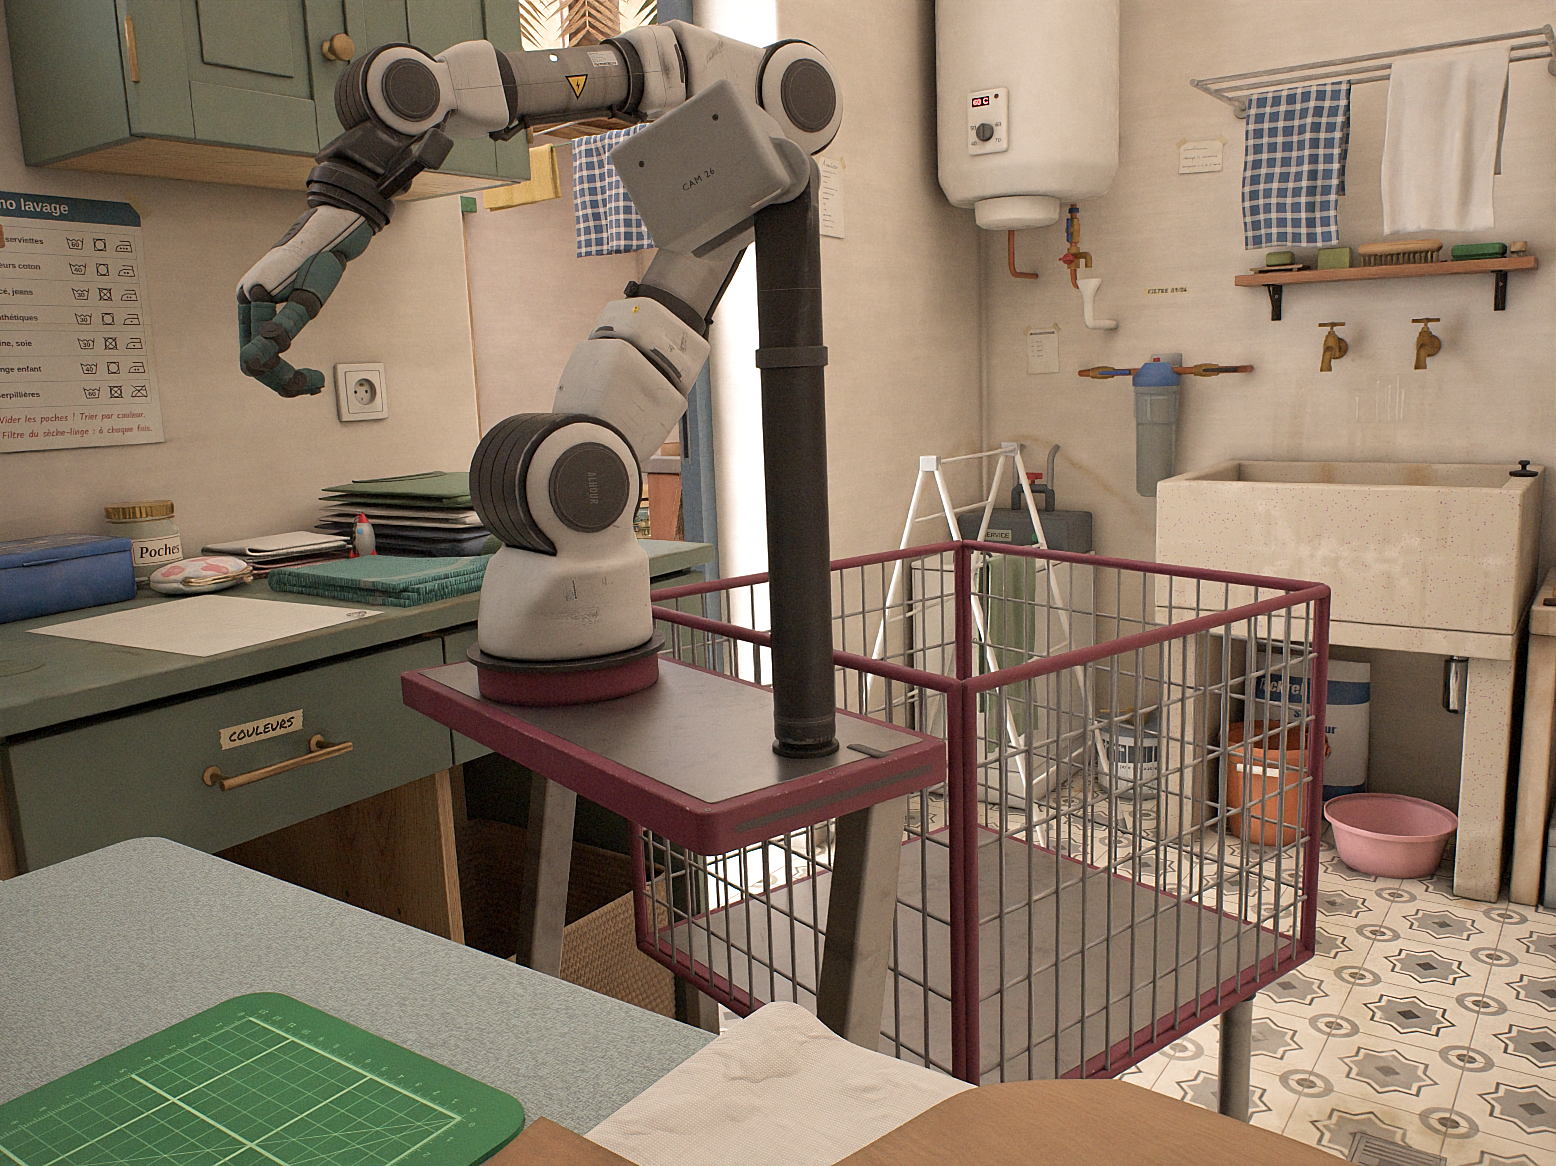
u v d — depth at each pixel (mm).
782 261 823
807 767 857
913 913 1404
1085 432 3356
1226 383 3121
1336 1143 1778
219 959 571
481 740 1042
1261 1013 2136
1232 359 3103
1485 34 2679
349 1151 421
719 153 761
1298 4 2880
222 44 1350
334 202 920
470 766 2019
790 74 1122
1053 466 3354
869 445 3024
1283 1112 1857
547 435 1022
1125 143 3164
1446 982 2210
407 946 578
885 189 3000
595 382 1064
